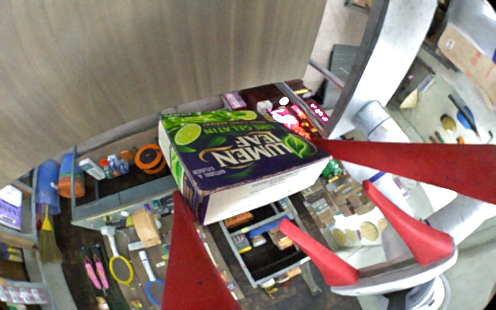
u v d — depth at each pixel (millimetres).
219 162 74
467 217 116
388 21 262
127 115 224
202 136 90
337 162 1362
